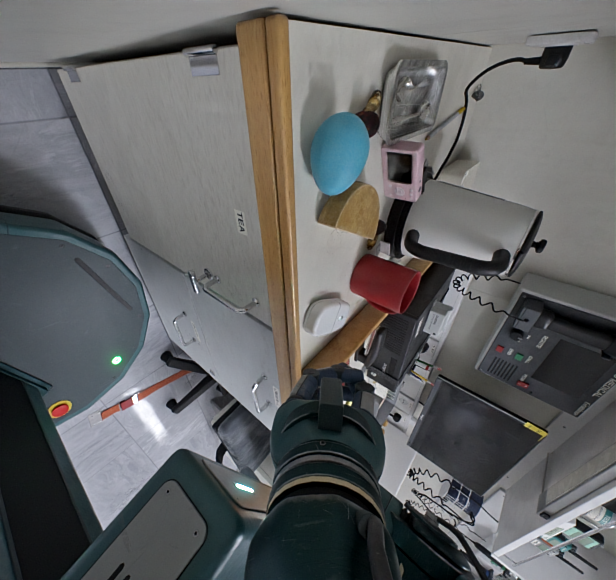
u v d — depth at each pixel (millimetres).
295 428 176
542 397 815
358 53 297
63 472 456
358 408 197
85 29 257
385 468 1274
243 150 328
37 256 547
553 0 215
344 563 95
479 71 611
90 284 638
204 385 1294
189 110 357
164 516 184
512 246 443
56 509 383
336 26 261
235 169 354
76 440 1022
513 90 628
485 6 226
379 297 479
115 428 1132
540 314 669
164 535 177
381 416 1237
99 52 453
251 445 1060
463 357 1047
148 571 167
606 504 682
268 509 141
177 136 403
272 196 289
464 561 273
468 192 492
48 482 412
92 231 811
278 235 314
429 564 259
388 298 468
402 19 269
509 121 656
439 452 1130
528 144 654
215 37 338
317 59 258
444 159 660
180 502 187
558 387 770
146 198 587
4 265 516
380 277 472
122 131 510
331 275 446
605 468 642
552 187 662
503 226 446
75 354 671
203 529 175
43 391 631
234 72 282
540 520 844
